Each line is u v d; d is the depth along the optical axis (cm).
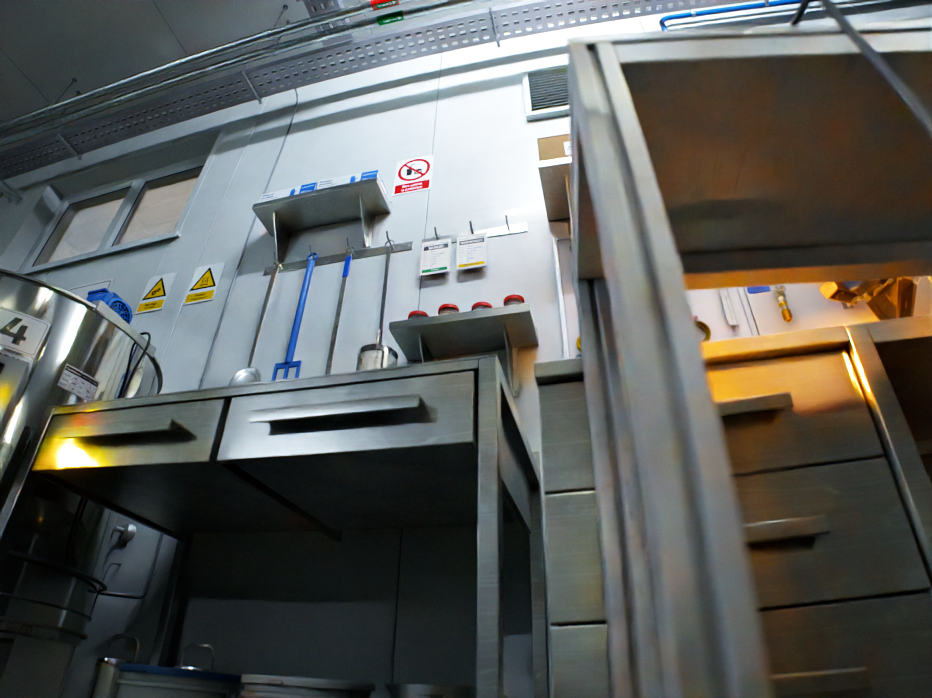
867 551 66.1
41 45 264.8
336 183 207.7
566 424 86.7
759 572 68.3
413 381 94.4
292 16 260.5
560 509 79.6
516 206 199.9
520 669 118.9
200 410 101.7
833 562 66.5
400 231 206.4
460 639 125.4
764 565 68.6
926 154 57.2
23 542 107.8
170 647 138.3
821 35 46.6
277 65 259.8
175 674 85.6
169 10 254.1
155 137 305.7
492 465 83.0
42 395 119.8
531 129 223.3
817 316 149.1
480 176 213.6
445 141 231.6
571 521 78.2
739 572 23.4
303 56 256.8
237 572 146.6
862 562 65.5
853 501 69.9
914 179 60.2
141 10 253.1
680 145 58.5
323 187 208.0
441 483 103.2
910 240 68.7
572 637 69.6
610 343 66.0
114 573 154.4
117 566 155.5
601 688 65.4
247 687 83.5
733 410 77.9
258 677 81.7
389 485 104.6
